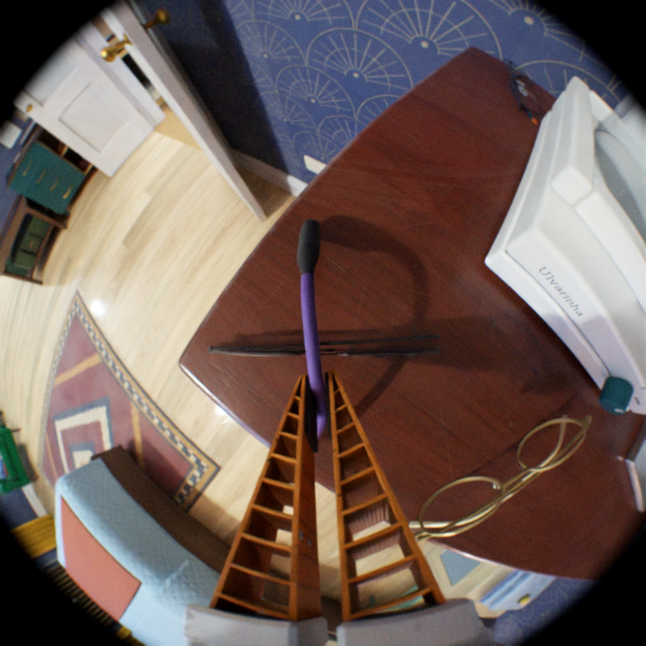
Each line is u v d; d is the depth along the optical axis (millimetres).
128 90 957
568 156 70
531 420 134
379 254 154
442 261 150
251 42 372
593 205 70
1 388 1418
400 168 159
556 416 132
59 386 1260
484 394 140
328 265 156
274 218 1215
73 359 1260
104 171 1298
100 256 1315
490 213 151
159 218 1286
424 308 149
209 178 1281
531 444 132
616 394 88
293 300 155
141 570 519
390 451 142
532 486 127
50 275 1384
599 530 101
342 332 151
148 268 1257
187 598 507
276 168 1078
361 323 151
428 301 149
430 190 155
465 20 147
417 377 145
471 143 157
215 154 676
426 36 213
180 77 585
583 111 68
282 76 475
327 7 223
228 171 781
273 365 152
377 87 386
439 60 248
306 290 109
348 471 79
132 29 165
